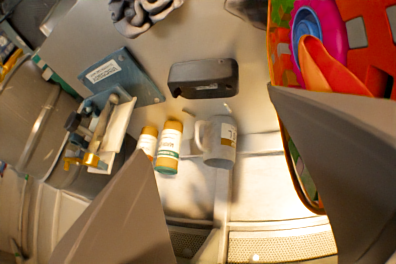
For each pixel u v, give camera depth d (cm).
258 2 16.2
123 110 29.5
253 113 40.2
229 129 40.7
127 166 6.9
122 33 18.0
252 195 50.3
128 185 6.5
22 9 42.8
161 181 64.3
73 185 47.0
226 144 38.9
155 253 5.8
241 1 16.6
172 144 43.3
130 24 18.2
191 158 64.5
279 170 50.7
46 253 63.8
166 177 64.4
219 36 22.7
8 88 19.2
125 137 82.5
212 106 39.6
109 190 5.5
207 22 20.6
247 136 49.2
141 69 29.3
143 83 32.2
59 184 43.2
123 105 30.3
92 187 53.4
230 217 49.4
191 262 24.9
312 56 8.7
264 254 37.5
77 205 71.6
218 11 18.7
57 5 35.7
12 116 22.1
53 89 36.6
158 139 58.7
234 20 19.7
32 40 81.5
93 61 27.3
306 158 5.8
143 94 35.4
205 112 42.0
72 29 19.2
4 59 58.4
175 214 56.0
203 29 21.8
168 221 55.5
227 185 48.1
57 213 73.8
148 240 5.9
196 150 53.0
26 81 25.3
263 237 40.1
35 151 31.0
